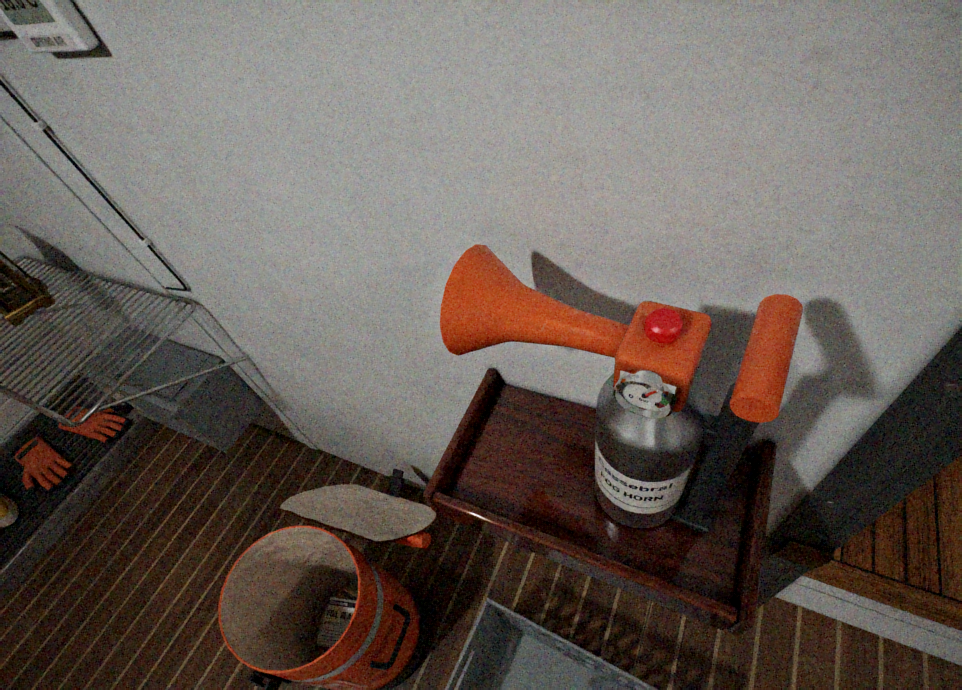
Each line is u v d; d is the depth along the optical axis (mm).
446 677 975
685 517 467
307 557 947
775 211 304
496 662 969
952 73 221
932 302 307
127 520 1345
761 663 894
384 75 346
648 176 322
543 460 544
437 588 1081
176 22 388
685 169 308
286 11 339
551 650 963
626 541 476
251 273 683
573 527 493
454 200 412
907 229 280
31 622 1216
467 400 708
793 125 264
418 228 459
